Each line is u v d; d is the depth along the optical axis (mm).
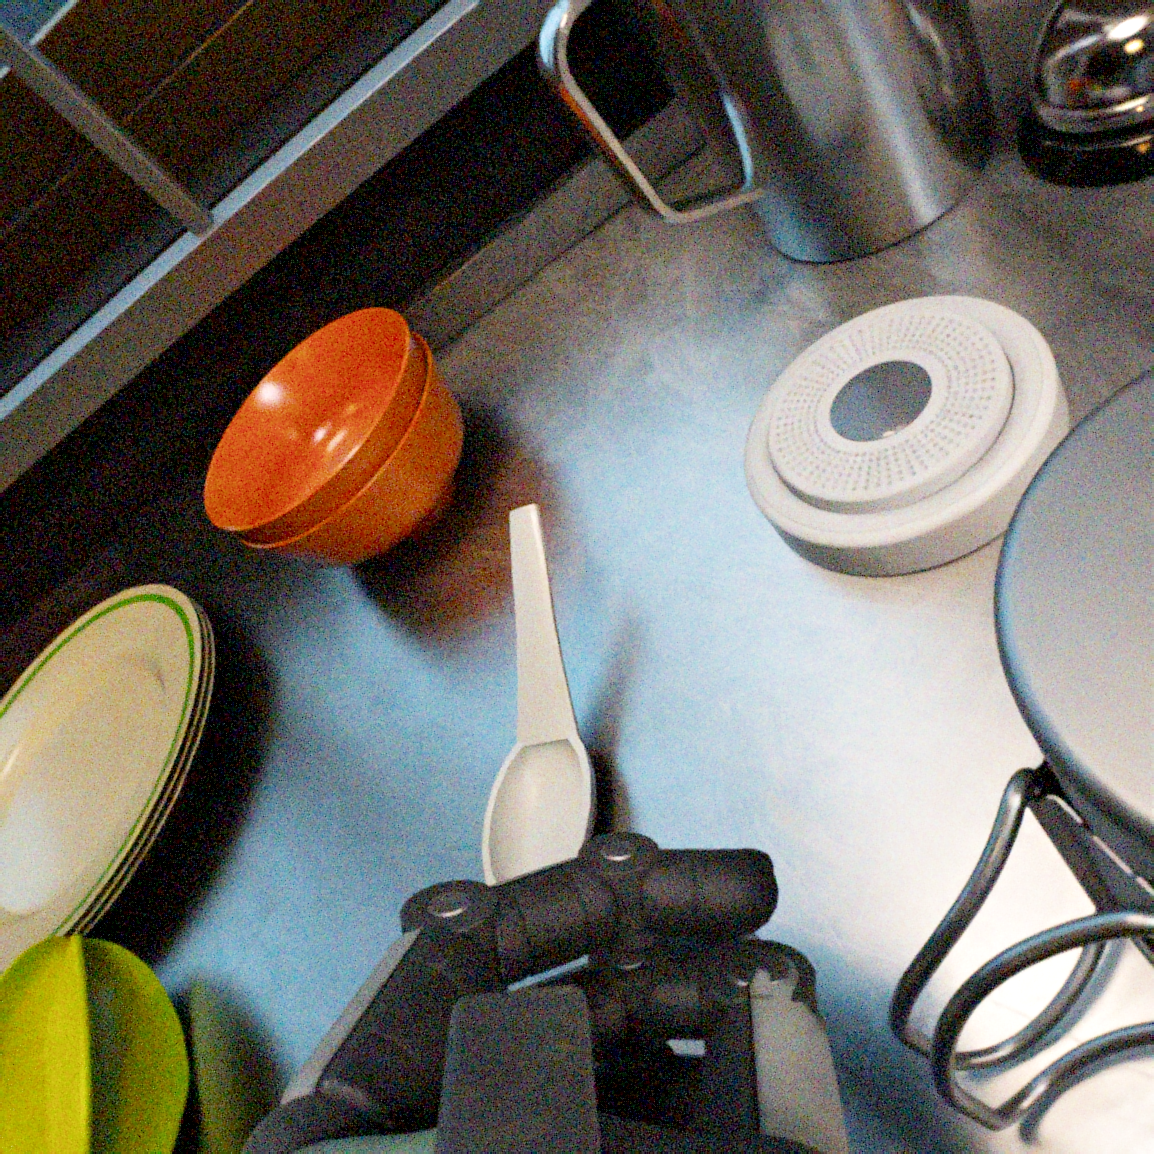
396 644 409
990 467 263
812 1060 151
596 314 459
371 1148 107
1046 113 324
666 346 413
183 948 381
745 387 370
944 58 319
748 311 394
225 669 477
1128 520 139
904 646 272
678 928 173
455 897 166
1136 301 290
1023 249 327
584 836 284
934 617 272
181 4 486
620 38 457
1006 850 143
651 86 476
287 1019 329
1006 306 318
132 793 447
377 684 401
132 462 554
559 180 490
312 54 505
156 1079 332
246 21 488
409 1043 132
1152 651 128
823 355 319
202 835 414
